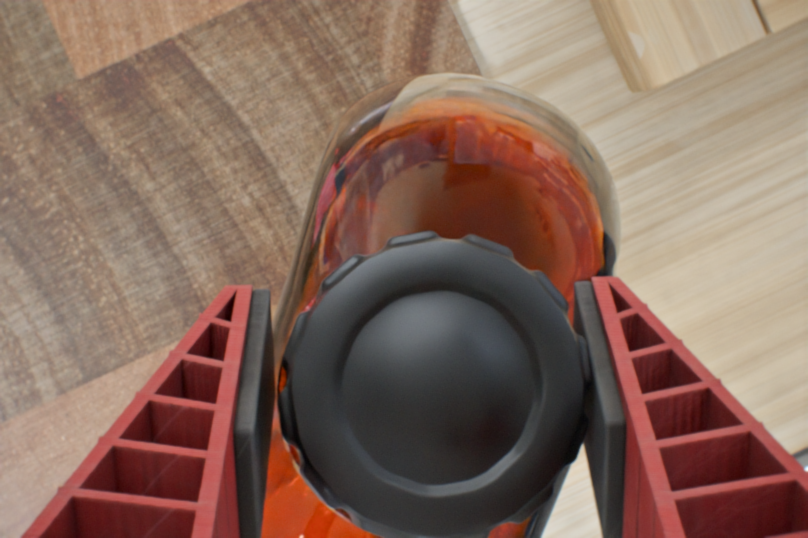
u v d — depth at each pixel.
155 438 0.181
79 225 0.441
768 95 0.455
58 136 0.440
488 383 0.182
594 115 0.452
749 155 0.456
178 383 0.188
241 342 0.191
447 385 0.181
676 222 0.455
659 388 0.189
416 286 0.184
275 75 0.443
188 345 0.191
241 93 0.442
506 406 0.183
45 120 0.439
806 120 0.456
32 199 0.440
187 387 0.189
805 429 0.461
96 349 0.443
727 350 0.458
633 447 0.172
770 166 0.456
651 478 0.162
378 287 0.183
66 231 0.441
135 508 0.160
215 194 0.443
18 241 0.440
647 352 0.187
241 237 0.444
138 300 0.443
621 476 0.179
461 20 0.449
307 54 0.443
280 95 0.443
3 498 0.444
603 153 0.453
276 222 0.445
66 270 0.442
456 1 0.448
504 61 0.450
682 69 0.427
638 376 0.187
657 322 0.194
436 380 0.181
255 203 0.444
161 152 0.442
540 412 0.183
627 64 0.441
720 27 0.427
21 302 0.441
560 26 0.451
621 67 0.448
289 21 0.442
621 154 0.453
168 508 0.159
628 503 0.177
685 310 0.457
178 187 0.443
